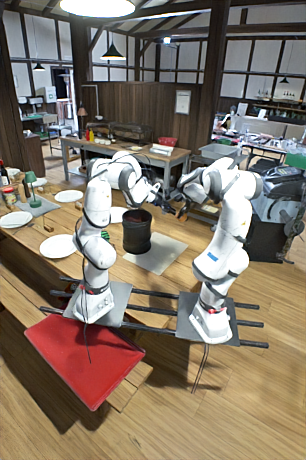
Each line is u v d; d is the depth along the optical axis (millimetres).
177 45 9319
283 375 1655
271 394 1544
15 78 6291
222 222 849
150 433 1352
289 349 1832
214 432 1359
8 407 1426
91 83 4233
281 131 7363
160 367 1711
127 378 1208
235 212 800
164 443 1310
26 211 2075
